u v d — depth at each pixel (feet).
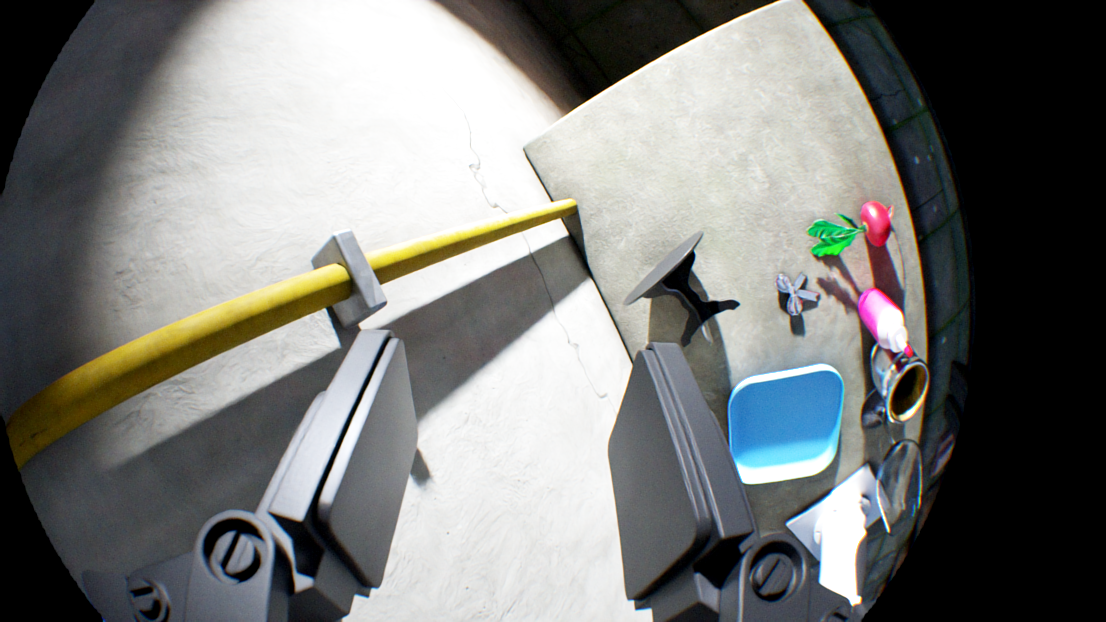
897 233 0.763
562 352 1.238
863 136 0.750
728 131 1.101
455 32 1.660
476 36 1.852
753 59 0.928
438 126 1.191
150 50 0.470
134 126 0.448
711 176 1.200
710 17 2.672
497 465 0.857
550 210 1.313
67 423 0.223
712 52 1.010
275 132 0.715
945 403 1.616
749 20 0.858
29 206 0.229
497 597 0.696
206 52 0.602
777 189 1.066
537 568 0.814
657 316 1.500
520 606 0.726
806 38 0.739
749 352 1.310
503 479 0.854
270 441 0.523
